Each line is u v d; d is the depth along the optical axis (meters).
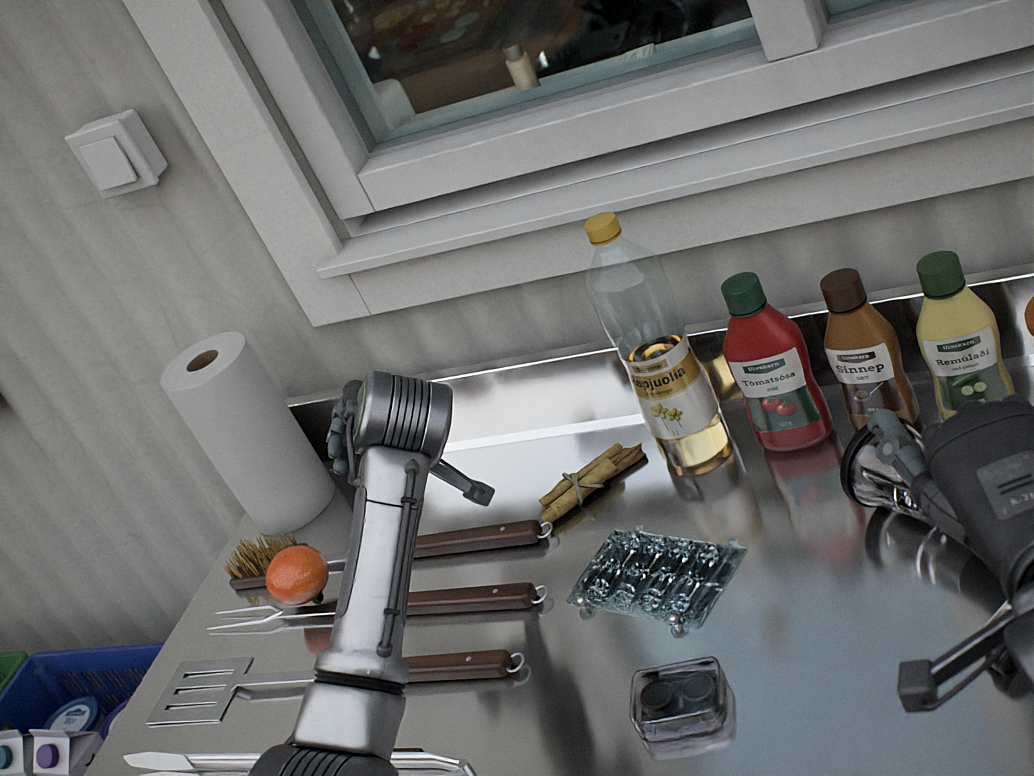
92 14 1.451
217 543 1.969
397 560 1.055
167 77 1.459
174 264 1.638
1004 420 0.790
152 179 1.498
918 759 0.994
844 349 1.255
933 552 1.154
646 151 1.401
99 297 1.720
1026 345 1.294
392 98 1.703
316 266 1.535
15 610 2.264
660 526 1.332
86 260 1.693
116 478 1.929
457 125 1.457
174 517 1.971
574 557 1.348
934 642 1.075
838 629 1.128
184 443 1.838
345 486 1.639
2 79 1.537
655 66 1.356
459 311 1.562
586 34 4.775
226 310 1.676
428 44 3.038
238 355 1.512
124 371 1.776
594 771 1.112
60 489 2.007
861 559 1.182
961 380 1.225
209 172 1.524
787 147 1.271
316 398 1.636
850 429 1.332
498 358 1.570
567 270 1.436
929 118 1.202
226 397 1.508
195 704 1.410
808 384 1.299
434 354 1.595
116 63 1.480
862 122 1.249
